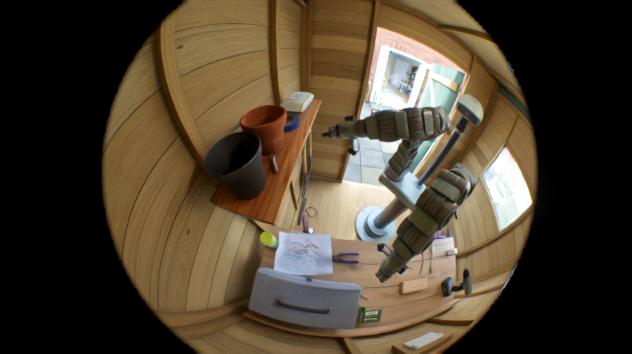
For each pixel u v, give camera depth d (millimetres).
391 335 233
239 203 284
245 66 327
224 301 289
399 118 295
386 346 153
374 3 356
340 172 1807
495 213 456
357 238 1437
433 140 1167
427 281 441
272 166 361
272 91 574
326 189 1854
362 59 767
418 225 226
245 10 162
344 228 1516
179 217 196
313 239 644
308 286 363
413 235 228
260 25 274
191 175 239
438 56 2075
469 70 416
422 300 367
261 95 493
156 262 86
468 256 646
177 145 183
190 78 157
